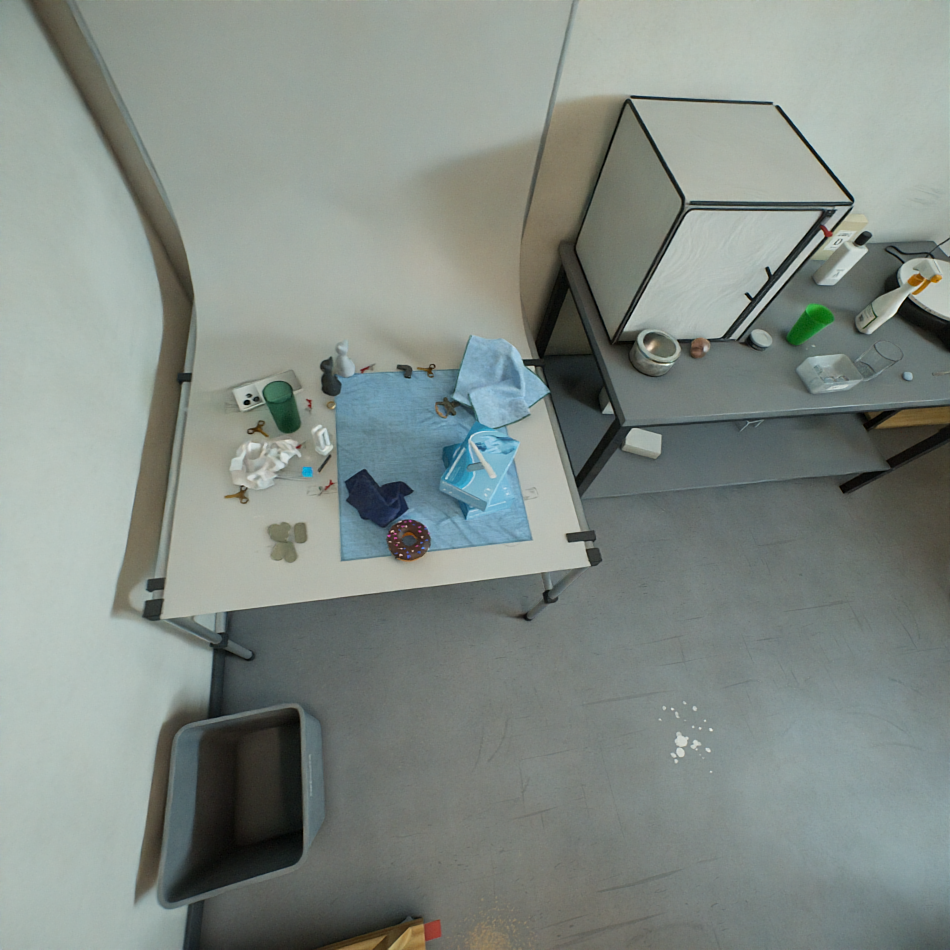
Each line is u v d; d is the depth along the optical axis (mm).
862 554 2063
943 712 1789
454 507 1150
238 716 1138
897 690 1803
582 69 1171
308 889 1316
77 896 838
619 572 1875
